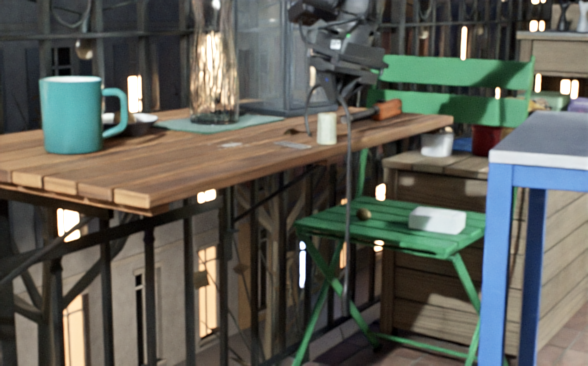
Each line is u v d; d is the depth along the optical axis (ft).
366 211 6.187
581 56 9.878
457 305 7.450
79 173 3.272
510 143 3.779
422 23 8.143
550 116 4.718
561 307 7.787
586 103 10.943
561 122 4.479
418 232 5.938
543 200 4.970
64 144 3.632
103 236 4.845
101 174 3.258
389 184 7.609
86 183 3.098
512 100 6.400
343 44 3.795
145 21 5.033
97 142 3.707
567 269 7.808
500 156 3.587
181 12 5.326
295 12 4.203
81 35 4.612
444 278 7.477
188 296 5.688
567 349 7.768
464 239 5.806
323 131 4.010
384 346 7.787
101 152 3.730
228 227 5.825
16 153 3.679
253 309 6.364
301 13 4.174
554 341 7.936
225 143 4.005
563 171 3.505
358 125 4.647
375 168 7.716
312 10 4.134
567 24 10.296
